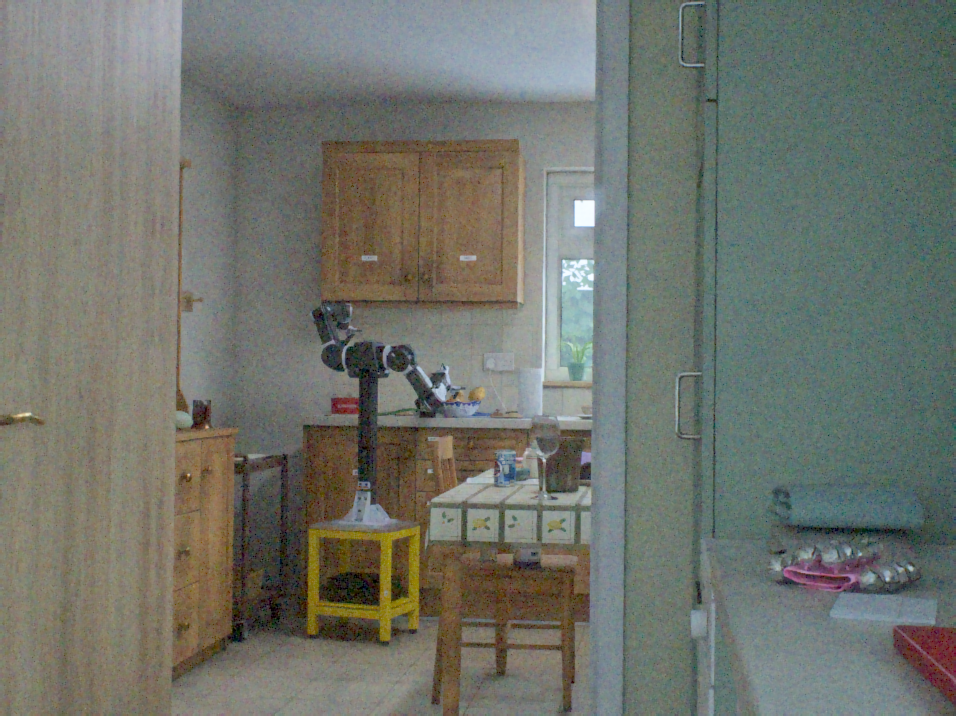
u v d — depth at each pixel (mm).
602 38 2655
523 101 6581
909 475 1983
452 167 6324
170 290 2716
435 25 5182
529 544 4526
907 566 1235
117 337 2454
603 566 2625
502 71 5944
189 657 4963
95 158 2352
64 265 2234
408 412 6318
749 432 2014
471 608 6057
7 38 2033
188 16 5093
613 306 2629
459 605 3764
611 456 2624
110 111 2414
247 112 6791
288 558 6723
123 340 2482
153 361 2629
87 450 2330
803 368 2006
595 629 2636
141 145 2558
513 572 4469
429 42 5446
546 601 6013
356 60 5769
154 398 2636
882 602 1125
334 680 4841
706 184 2032
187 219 6091
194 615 4918
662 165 2635
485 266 6294
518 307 6305
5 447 2039
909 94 1992
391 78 6109
